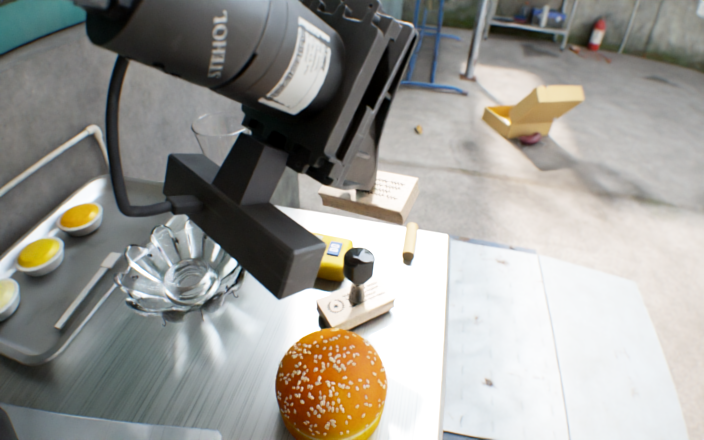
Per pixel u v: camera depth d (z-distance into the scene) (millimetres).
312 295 420
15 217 474
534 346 1207
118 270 412
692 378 1158
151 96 711
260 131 229
